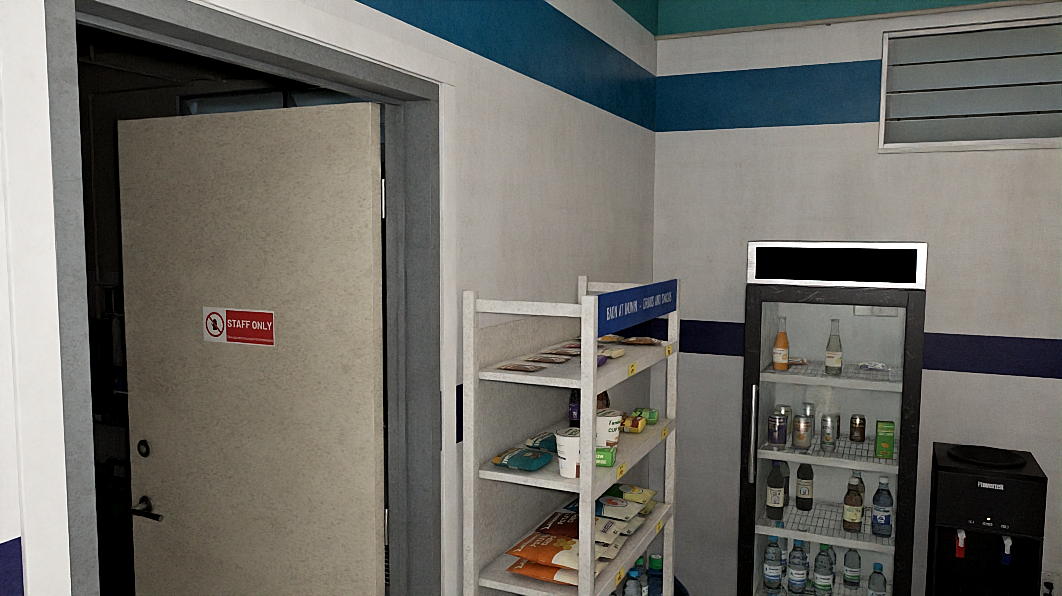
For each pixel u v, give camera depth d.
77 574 1.023
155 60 4.609
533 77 2.248
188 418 2.075
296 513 1.945
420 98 1.735
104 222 4.895
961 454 2.820
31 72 0.933
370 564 1.861
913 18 2.970
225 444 2.026
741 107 3.254
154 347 2.107
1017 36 4.144
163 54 4.579
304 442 1.917
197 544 2.096
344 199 1.812
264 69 1.378
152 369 2.117
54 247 0.968
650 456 3.533
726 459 3.392
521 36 2.165
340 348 1.850
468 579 1.946
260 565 2.008
